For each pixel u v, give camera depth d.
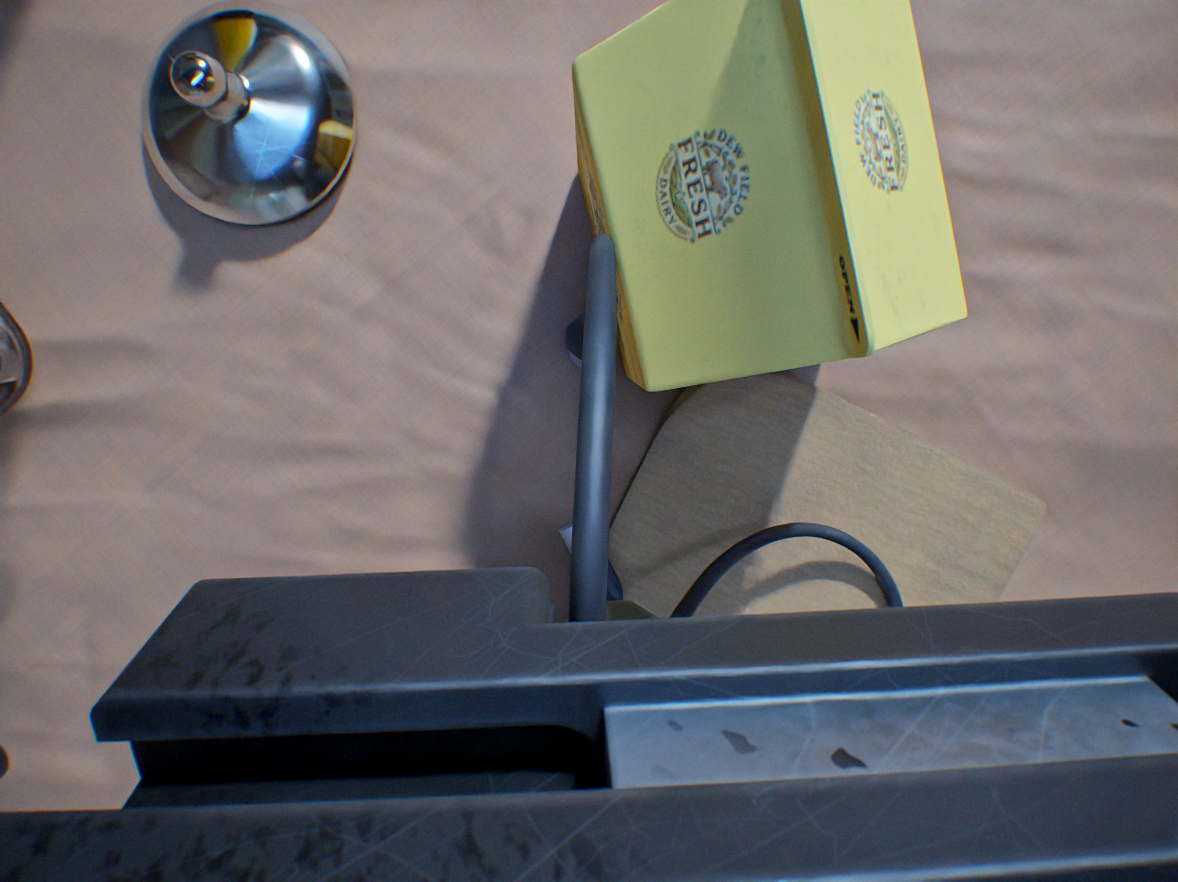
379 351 0.287
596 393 0.106
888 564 0.291
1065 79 0.273
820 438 0.284
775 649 0.055
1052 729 0.050
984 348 0.285
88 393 0.291
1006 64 0.273
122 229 0.283
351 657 0.055
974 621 0.058
